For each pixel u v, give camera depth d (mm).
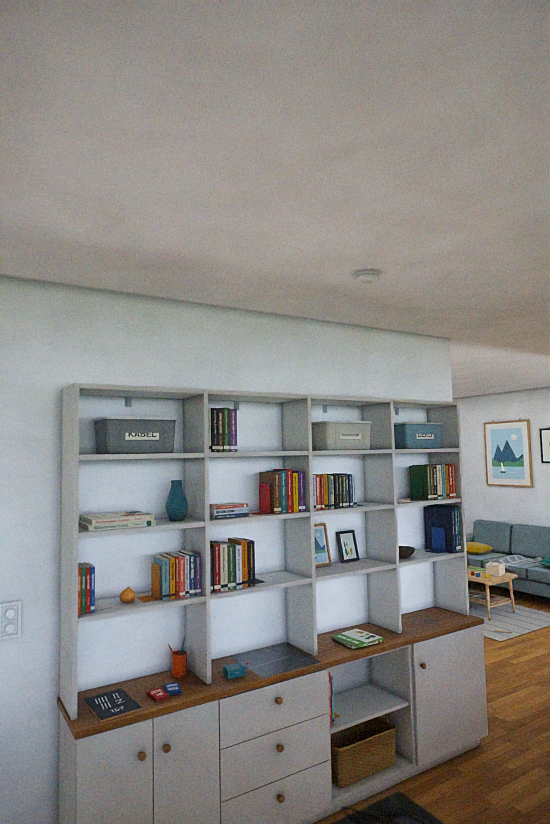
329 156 1470
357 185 1632
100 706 2237
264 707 2485
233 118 1295
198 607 2551
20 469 2348
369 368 3468
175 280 2477
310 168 1529
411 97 1232
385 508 3105
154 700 2300
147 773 2184
